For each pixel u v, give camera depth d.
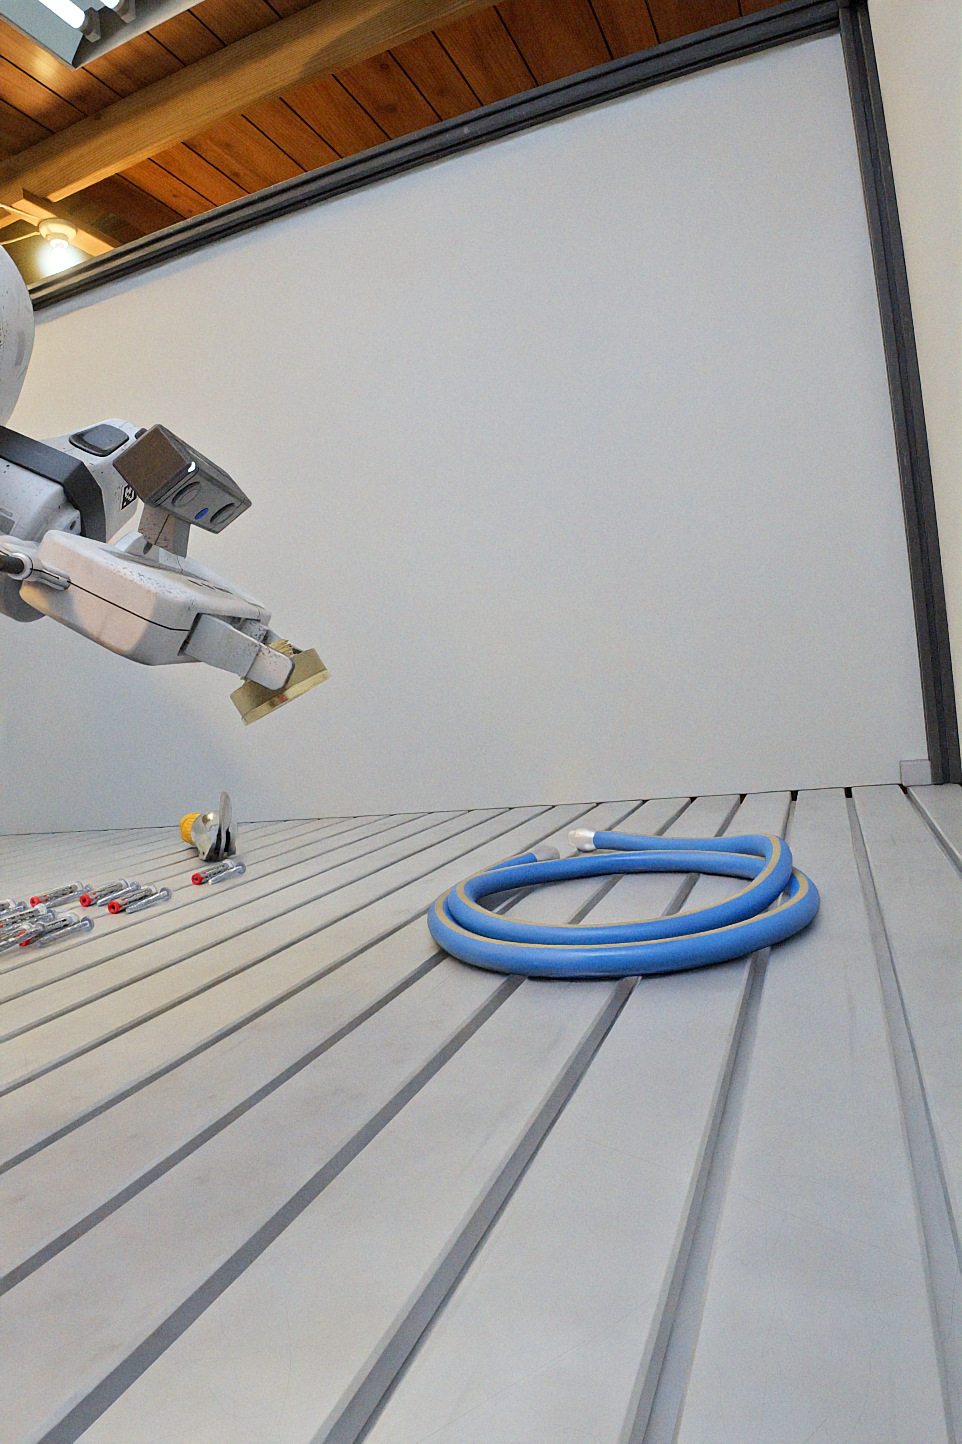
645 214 1.054
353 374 1.213
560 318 1.101
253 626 0.513
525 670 1.144
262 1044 0.393
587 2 2.276
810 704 1.017
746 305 1.017
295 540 1.263
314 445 1.242
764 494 1.023
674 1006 0.387
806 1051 0.324
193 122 2.346
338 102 2.580
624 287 1.069
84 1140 0.312
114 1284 0.225
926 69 0.666
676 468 1.058
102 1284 0.225
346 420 1.221
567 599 1.118
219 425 1.301
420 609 1.195
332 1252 0.231
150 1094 0.348
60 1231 0.254
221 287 1.287
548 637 1.130
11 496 0.428
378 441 1.205
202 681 1.338
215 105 2.315
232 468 1.296
